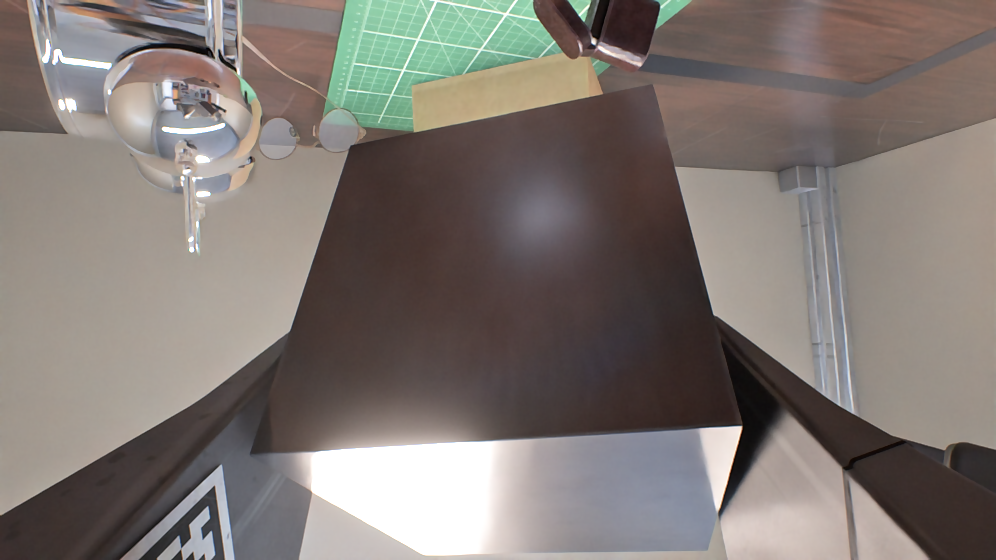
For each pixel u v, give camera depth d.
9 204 0.519
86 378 0.528
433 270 0.077
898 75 0.501
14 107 0.472
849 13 0.389
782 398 0.067
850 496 0.054
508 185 0.084
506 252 0.075
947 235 0.691
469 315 0.070
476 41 0.395
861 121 0.627
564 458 0.062
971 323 0.668
